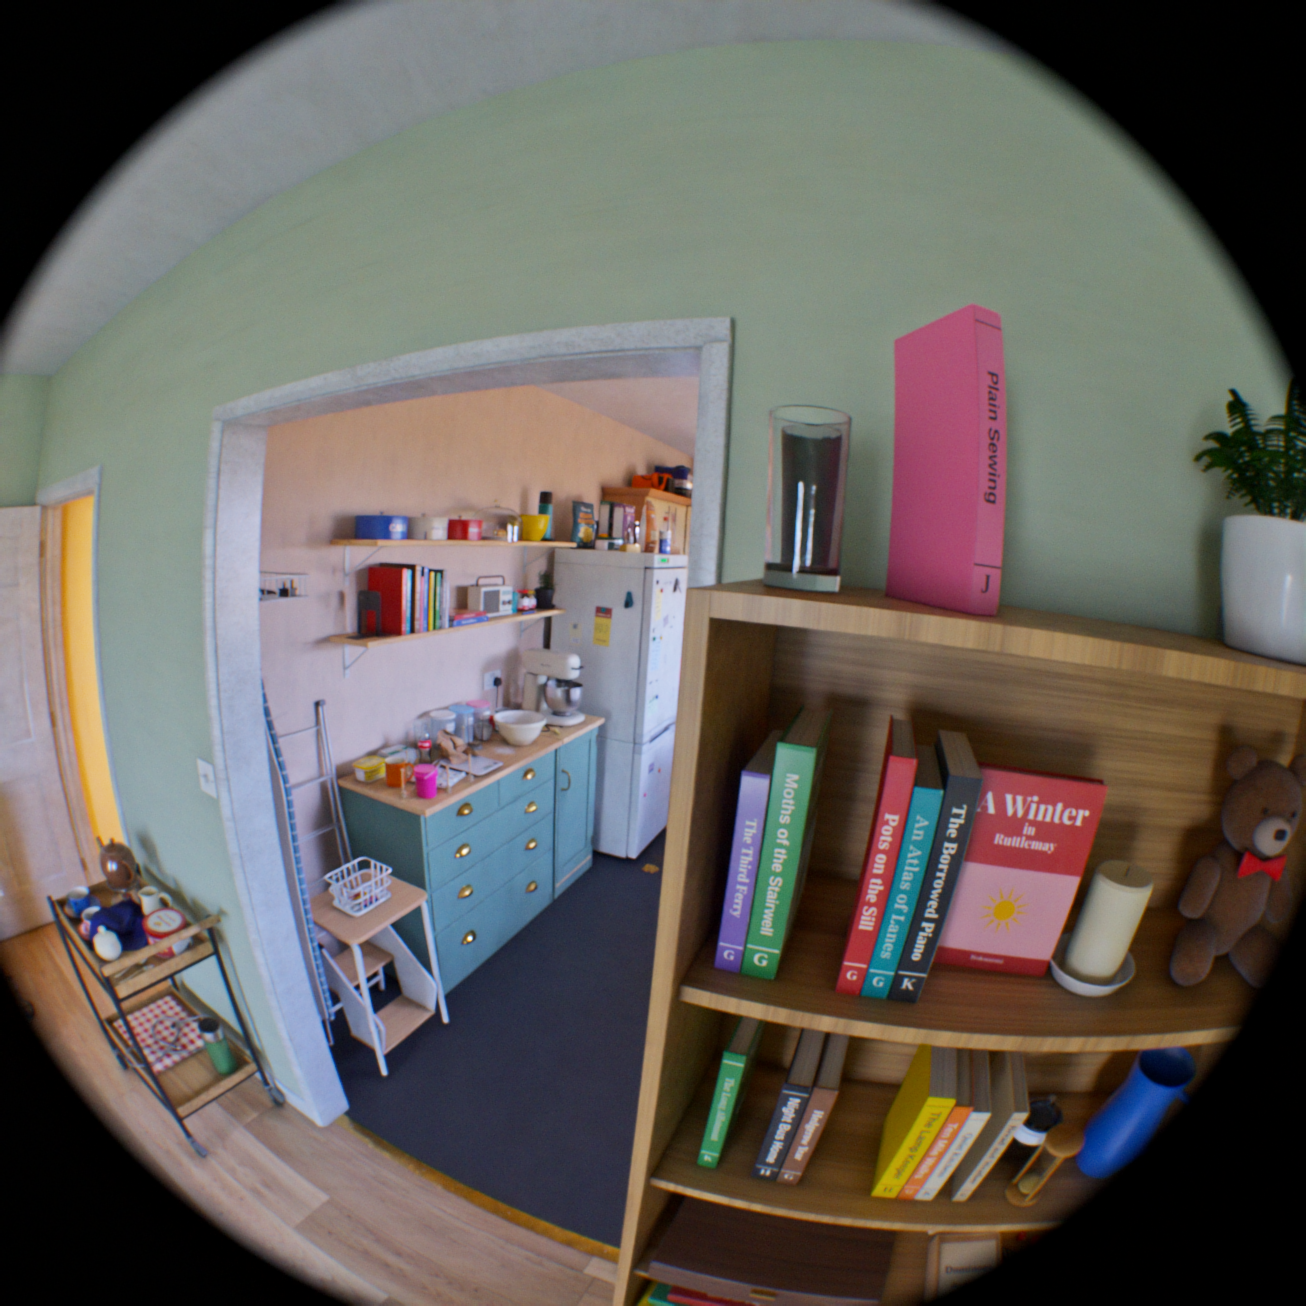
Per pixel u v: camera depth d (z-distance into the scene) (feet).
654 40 2.041
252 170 2.823
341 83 2.134
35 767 6.165
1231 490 1.468
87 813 7.221
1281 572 1.048
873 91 1.849
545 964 8.559
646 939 9.421
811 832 1.929
